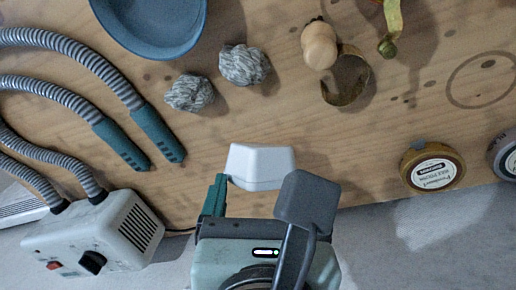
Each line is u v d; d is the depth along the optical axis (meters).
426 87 0.317
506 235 0.342
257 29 0.309
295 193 0.116
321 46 0.229
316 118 0.364
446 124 0.340
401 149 0.372
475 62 0.293
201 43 0.329
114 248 0.443
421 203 0.426
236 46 0.305
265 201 0.476
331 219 0.115
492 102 0.315
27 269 0.777
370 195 0.430
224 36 0.319
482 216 0.372
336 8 0.284
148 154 0.453
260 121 0.381
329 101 0.317
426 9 0.272
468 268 0.332
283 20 0.299
